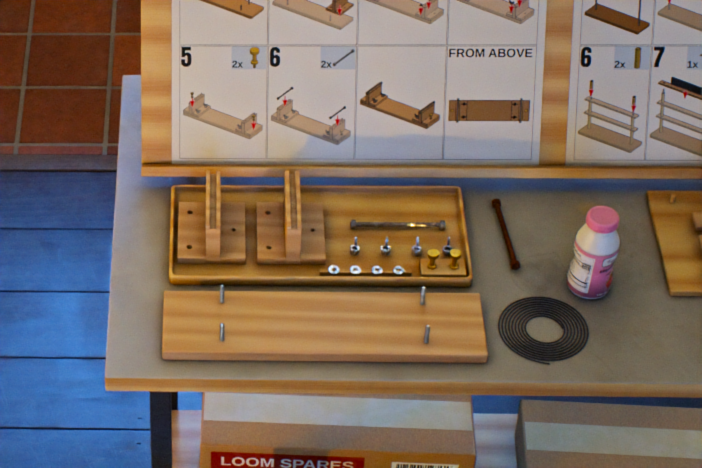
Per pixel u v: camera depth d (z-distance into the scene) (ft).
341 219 7.131
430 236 7.046
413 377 6.567
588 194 7.195
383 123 7.211
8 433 9.721
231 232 7.056
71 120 11.479
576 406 8.458
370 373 6.588
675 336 6.657
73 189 11.035
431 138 7.214
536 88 7.141
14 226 10.830
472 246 7.019
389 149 7.235
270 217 7.106
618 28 7.065
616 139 7.171
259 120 7.238
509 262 6.951
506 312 6.764
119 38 12.038
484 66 7.132
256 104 7.223
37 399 9.880
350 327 6.686
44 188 11.051
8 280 10.519
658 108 7.131
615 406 8.450
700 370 6.539
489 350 6.644
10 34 12.122
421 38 7.120
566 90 7.138
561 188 7.225
